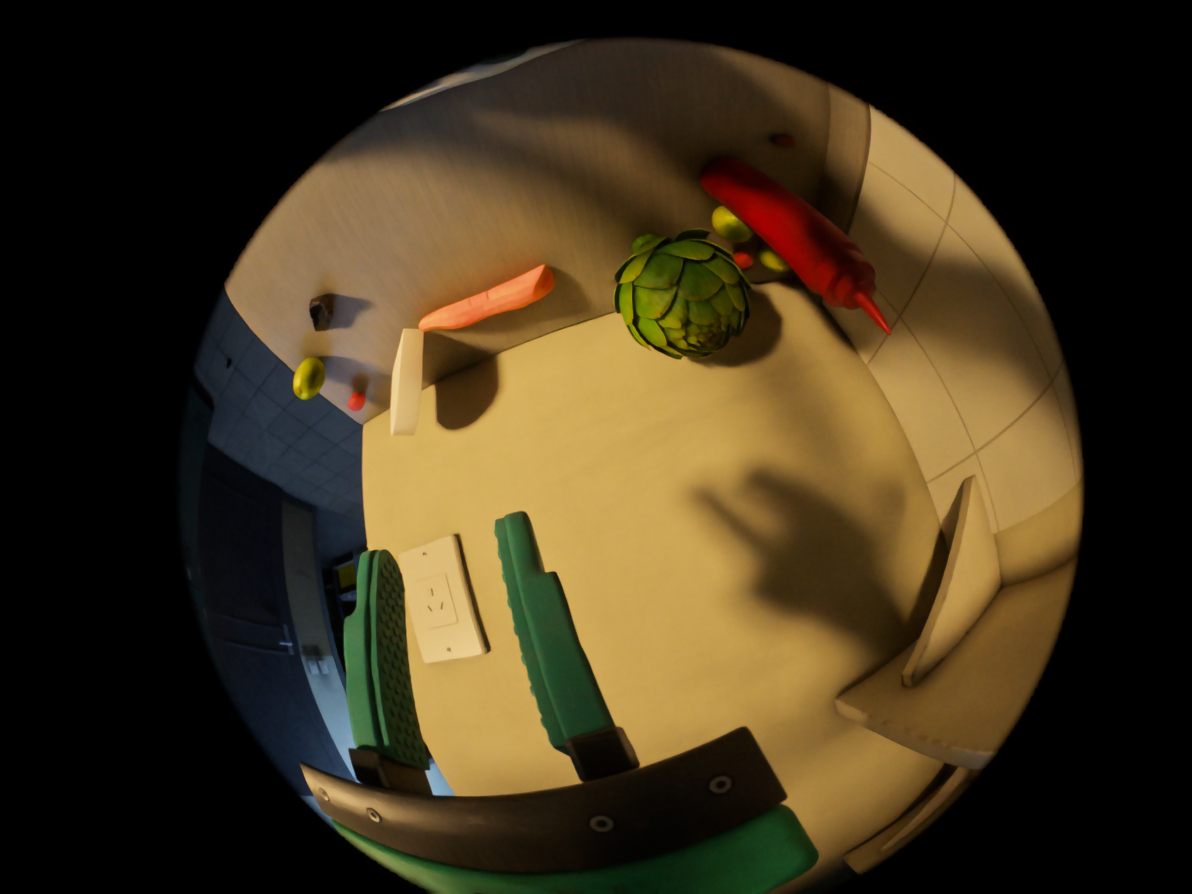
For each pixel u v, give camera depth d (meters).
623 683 0.274
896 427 0.317
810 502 0.304
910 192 0.116
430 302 0.266
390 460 0.352
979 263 0.094
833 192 0.213
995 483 0.177
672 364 0.354
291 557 1.490
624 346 0.365
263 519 1.238
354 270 0.182
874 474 0.305
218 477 0.759
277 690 0.770
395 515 0.332
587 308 0.359
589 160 0.184
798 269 0.184
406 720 0.066
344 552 2.889
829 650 0.264
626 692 0.271
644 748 0.253
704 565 0.297
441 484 0.337
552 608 0.084
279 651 0.987
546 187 0.200
